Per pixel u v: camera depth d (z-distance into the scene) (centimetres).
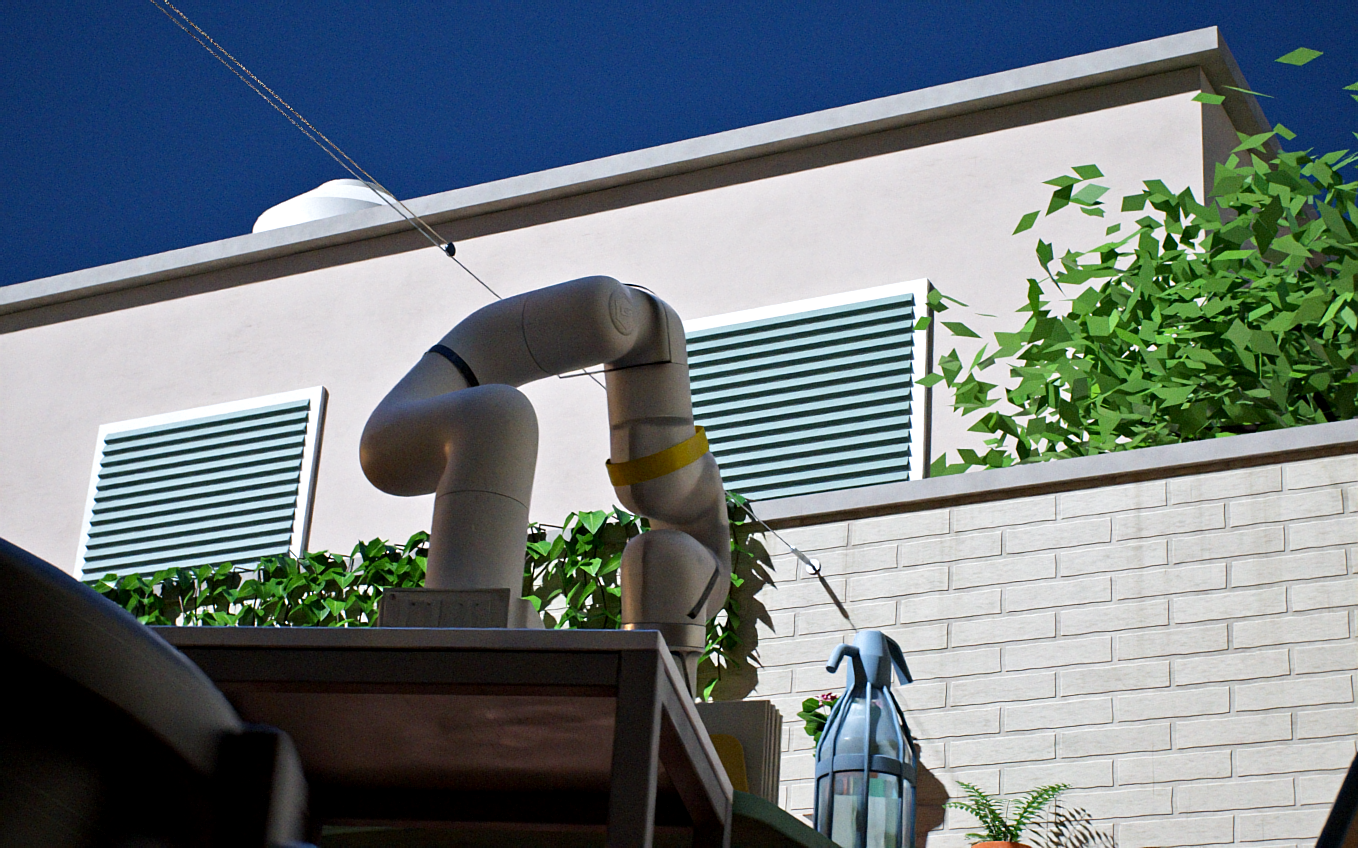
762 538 594.2
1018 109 1009.4
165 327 1197.4
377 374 1119.1
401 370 1113.1
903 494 578.0
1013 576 558.0
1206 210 773.2
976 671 552.9
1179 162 963.0
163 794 34.1
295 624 653.2
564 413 1058.6
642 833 169.2
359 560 648.9
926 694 556.6
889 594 571.4
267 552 1101.8
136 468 1161.1
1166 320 798.2
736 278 1043.6
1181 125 969.3
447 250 453.6
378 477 208.6
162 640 32.5
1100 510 554.3
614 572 610.9
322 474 1110.7
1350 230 657.6
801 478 981.9
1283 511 533.4
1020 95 1005.0
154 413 1177.3
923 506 576.5
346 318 1142.3
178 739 32.6
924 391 973.2
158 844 34.8
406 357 1114.8
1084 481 559.1
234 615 660.6
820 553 584.7
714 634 589.8
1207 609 532.7
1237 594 530.8
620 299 219.1
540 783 207.4
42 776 31.1
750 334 1024.3
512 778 206.6
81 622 30.5
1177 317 818.4
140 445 1166.2
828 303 1012.0
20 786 30.7
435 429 204.4
